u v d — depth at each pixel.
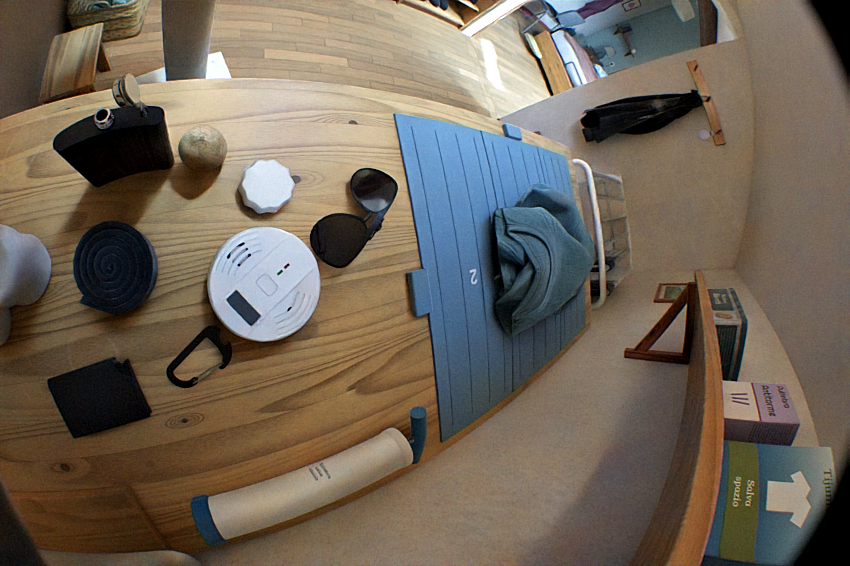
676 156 0.894
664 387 0.347
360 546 0.255
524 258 0.416
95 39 0.544
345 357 0.338
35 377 0.164
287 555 0.243
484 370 0.456
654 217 1.098
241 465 0.270
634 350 0.490
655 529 0.092
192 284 0.260
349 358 0.340
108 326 0.215
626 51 2.587
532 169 0.561
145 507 0.206
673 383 0.341
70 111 0.183
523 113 1.698
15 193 0.156
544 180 0.591
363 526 0.290
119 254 0.200
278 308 0.266
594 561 0.135
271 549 0.252
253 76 1.110
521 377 0.516
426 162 0.401
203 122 0.262
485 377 0.457
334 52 1.311
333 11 1.310
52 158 0.178
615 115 1.056
